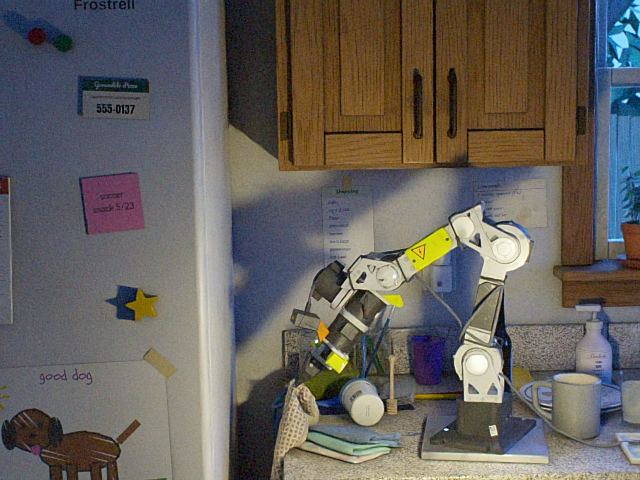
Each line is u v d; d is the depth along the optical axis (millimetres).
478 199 2235
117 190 1445
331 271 1816
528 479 1655
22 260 1456
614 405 1919
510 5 1864
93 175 1443
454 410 1998
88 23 1417
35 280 1460
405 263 1772
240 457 2296
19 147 1436
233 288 2174
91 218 1450
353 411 1896
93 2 1413
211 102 1671
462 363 1770
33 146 1436
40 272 1459
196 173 1448
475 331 1753
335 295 1809
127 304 1459
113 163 1442
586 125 1912
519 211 2240
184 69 1428
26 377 1476
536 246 2252
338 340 1801
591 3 2174
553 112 1887
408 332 2250
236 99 2197
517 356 2263
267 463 2299
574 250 2239
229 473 1920
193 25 1424
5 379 1476
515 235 1727
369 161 1891
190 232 1457
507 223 1737
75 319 1468
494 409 1754
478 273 2257
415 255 1763
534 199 2238
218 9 1889
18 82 1425
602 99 2261
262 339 2264
